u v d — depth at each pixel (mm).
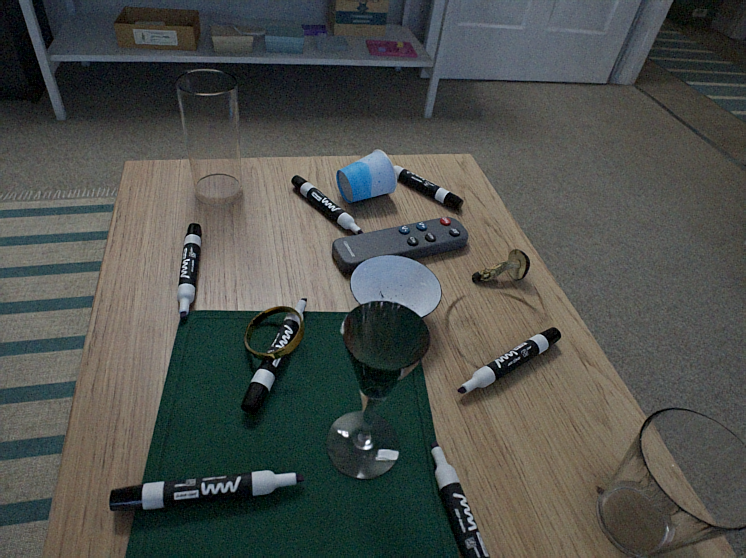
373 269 523
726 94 2445
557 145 1822
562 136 1880
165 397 422
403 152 1655
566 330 535
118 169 1410
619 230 1476
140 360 448
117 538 342
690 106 2269
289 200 644
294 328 473
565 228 1450
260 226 601
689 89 2433
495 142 1781
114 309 486
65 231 1201
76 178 1359
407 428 428
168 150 1507
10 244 1148
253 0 1889
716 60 2844
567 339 526
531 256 619
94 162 1422
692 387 1077
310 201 648
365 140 1683
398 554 354
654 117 2122
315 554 348
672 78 2519
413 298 519
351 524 366
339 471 394
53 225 1211
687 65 2702
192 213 604
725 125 2160
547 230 1433
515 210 1487
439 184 712
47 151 1435
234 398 429
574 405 467
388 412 437
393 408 440
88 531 343
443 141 1741
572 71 2237
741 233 1545
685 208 1612
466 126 1845
